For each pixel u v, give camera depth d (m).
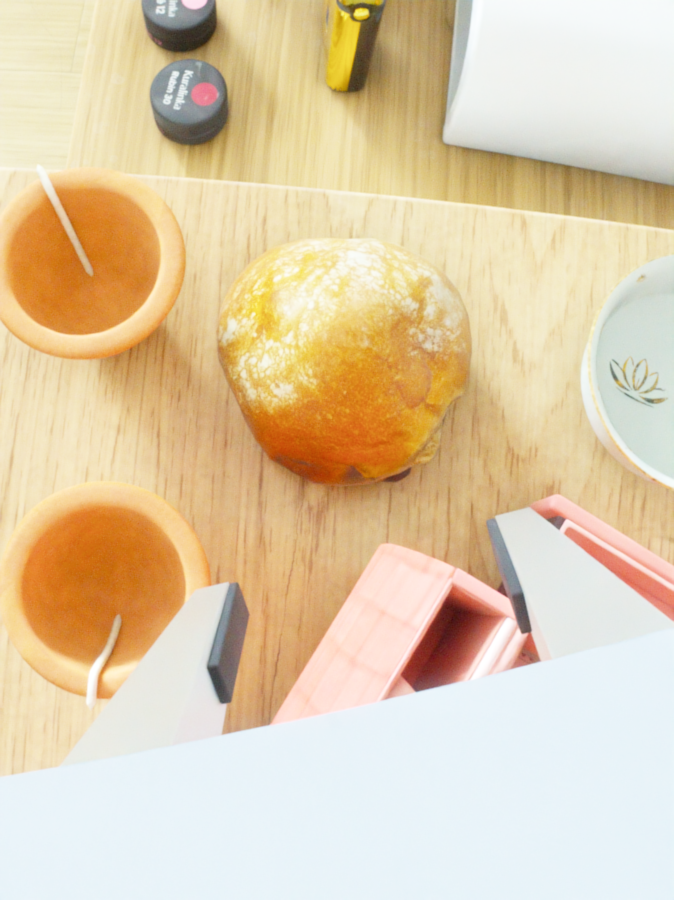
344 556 0.384
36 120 1.299
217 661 0.154
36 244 0.355
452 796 0.069
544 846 0.061
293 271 0.345
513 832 0.063
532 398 0.402
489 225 0.412
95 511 0.332
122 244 0.373
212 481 0.384
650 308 0.391
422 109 0.527
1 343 0.385
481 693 0.081
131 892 0.067
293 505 0.386
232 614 0.172
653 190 0.533
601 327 0.358
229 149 0.513
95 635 0.351
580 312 0.410
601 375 0.386
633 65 0.453
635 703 0.073
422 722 0.079
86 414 0.384
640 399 0.392
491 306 0.406
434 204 0.412
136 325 0.333
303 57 0.526
